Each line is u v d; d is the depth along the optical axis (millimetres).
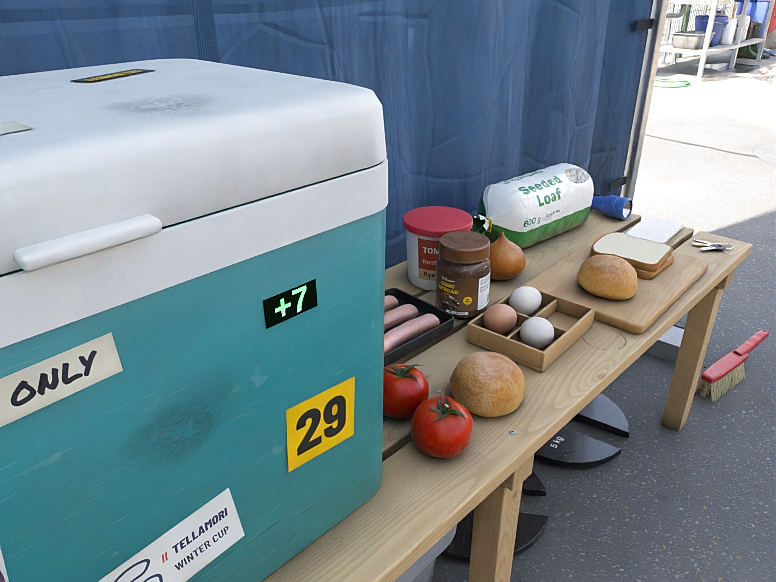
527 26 1289
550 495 1113
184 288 358
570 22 1355
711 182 2742
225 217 361
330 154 405
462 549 984
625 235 1061
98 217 308
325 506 537
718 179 2781
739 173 2862
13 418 309
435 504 583
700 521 1056
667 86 4948
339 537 549
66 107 384
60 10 656
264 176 373
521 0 1220
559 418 695
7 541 330
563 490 1123
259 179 371
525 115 1416
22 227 284
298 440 478
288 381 449
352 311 474
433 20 1082
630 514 1072
